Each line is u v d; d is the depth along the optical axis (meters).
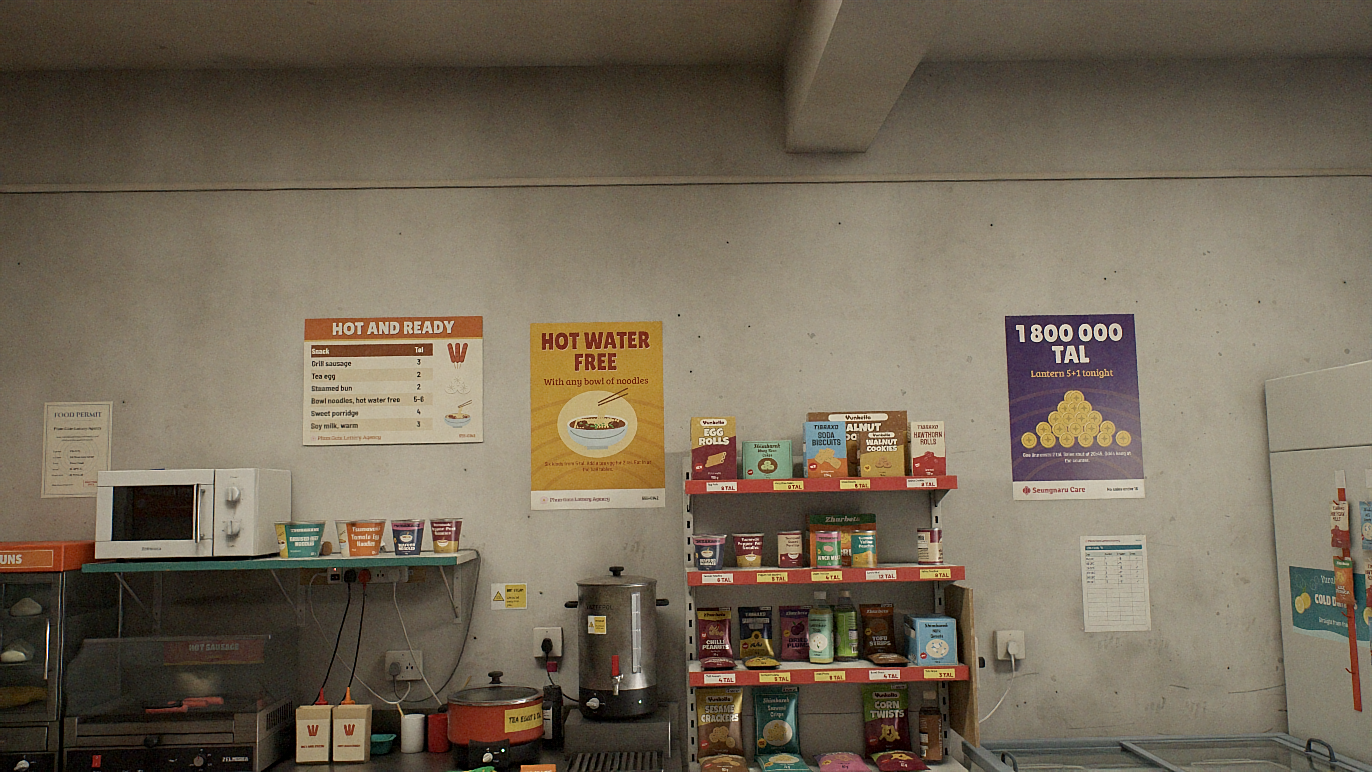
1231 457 3.610
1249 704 3.535
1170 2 3.294
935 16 2.640
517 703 3.118
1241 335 3.650
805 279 3.636
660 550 3.541
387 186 3.621
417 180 3.625
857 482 3.303
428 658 3.492
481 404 3.567
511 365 3.587
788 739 3.402
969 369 3.619
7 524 3.503
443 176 3.643
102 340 3.566
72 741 3.049
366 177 3.637
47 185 3.597
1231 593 3.568
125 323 3.573
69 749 3.047
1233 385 3.633
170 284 3.588
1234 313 3.657
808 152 3.674
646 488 3.557
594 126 3.670
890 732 3.408
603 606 3.258
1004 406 3.610
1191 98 3.725
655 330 3.607
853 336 3.621
